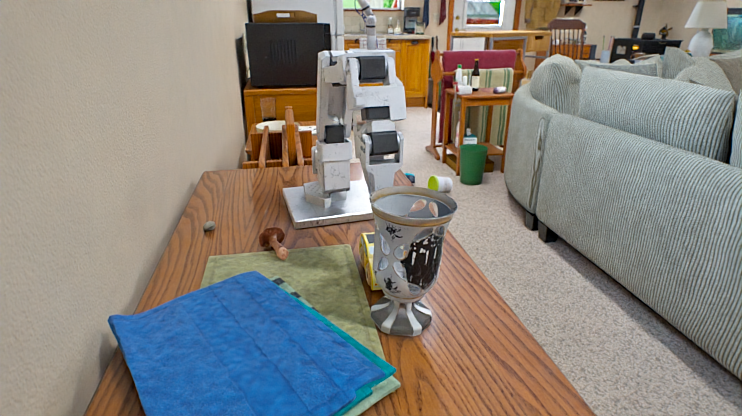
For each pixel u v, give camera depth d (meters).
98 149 0.493
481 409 0.384
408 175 3.180
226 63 1.669
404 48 5.614
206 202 0.815
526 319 1.788
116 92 0.558
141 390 0.363
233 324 0.446
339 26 3.057
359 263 0.613
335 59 0.622
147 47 0.701
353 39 5.459
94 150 0.483
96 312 0.459
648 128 1.685
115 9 0.575
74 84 0.447
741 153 1.363
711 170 1.379
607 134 1.824
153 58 0.730
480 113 3.730
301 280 0.566
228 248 0.652
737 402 1.395
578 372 1.519
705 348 1.430
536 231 2.527
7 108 0.336
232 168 1.621
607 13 6.556
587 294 1.950
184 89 0.939
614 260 1.812
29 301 0.346
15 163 0.341
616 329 1.729
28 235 0.351
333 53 0.623
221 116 1.443
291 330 0.437
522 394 0.399
